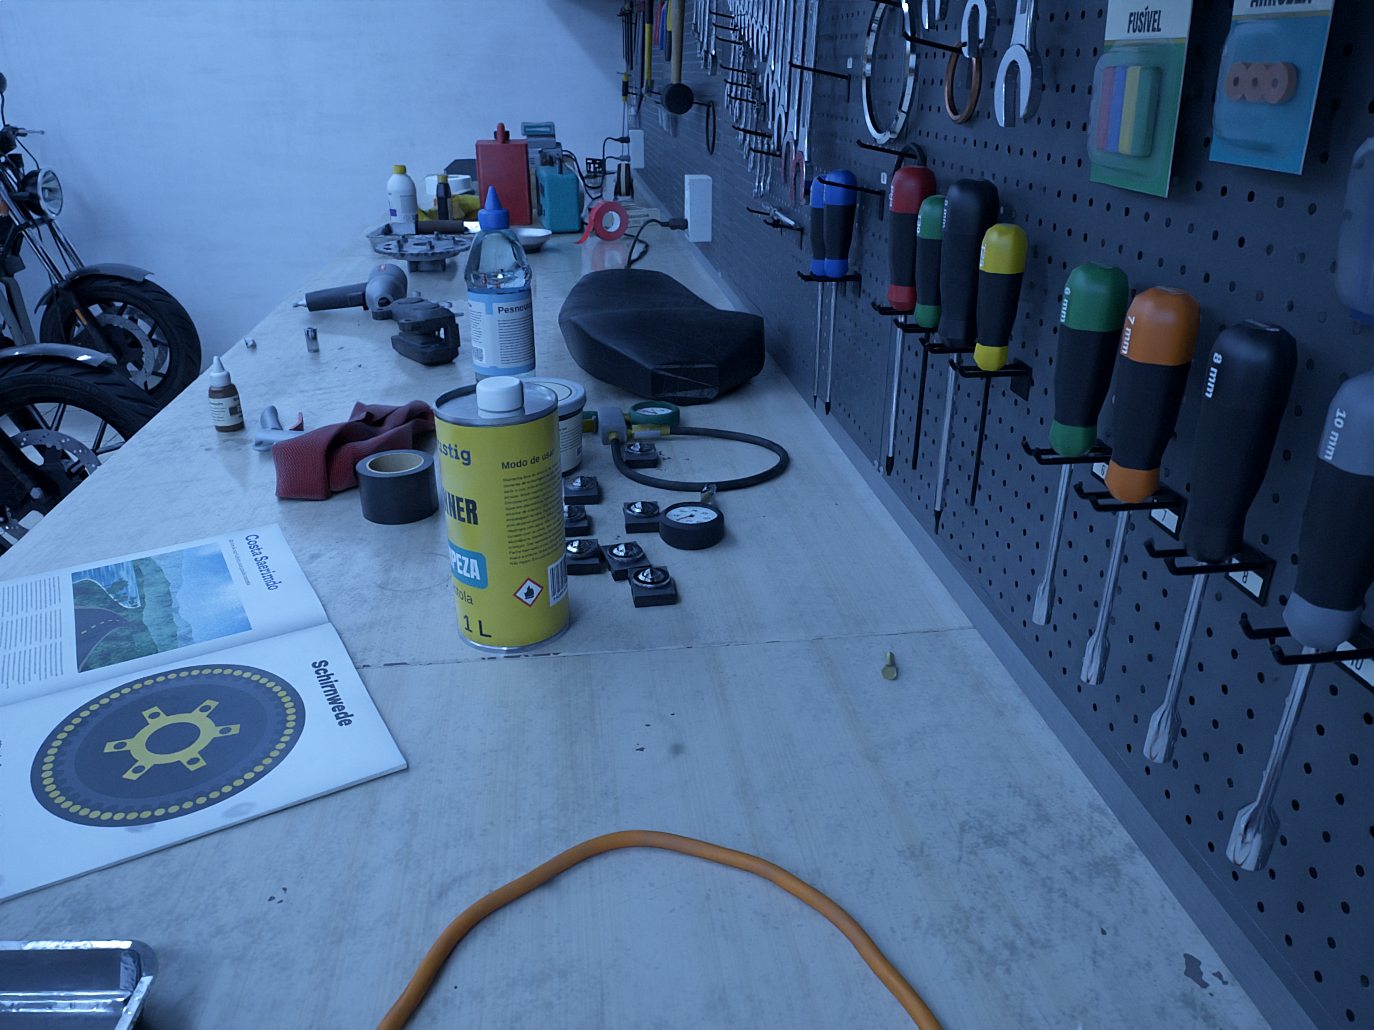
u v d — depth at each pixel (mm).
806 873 546
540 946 501
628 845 561
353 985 478
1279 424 407
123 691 691
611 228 2518
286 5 3815
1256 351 391
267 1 3801
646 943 502
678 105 2025
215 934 506
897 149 888
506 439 683
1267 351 389
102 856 551
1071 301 521
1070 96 583
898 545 919
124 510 995
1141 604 539
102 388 2443
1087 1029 454
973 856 557
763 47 1307
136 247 4112
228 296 4240
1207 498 422
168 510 995
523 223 2760
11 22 3717
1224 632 469
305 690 699
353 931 509
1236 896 468
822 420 1222
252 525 962
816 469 1091
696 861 555
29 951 458
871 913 520
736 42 1503
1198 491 427
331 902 526
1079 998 470
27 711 669
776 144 1224
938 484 760
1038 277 638
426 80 3988
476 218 2892
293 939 503
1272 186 420
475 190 3410
